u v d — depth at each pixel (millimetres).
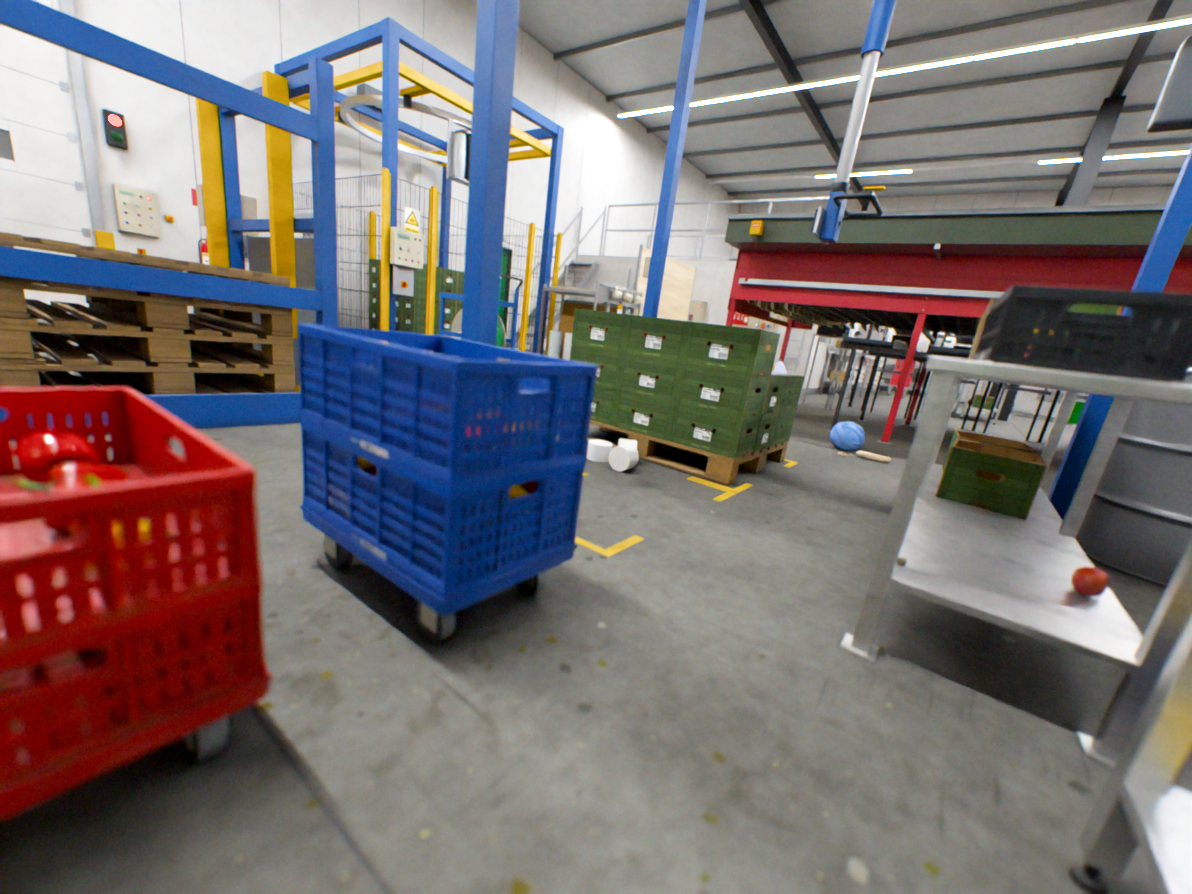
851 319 6275
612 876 665
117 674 576
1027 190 13799
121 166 5769
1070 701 1184
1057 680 1262
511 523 1056
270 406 2528
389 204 5399
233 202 3164
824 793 837
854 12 7752
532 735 870
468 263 1691
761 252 5276
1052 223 3631
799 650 1231
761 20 7795
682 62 3441
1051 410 6670
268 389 2628
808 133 12077
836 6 7674
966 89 9223
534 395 1012
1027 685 1223
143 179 5934
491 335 1767
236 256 3246
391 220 5530
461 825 703
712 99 10307
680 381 2677
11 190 5159
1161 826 627
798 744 934
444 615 1043
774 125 11898
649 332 2750
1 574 482
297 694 889
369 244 8051
